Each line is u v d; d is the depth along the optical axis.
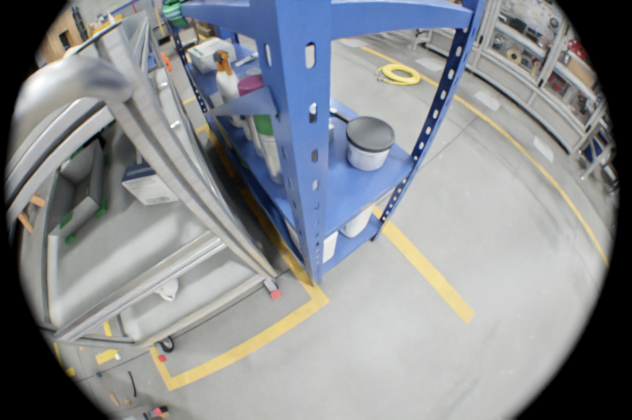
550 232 0.846
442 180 1.109
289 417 0.523
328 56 0.133
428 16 0.158
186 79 1.961
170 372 0.592
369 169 0.497
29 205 1.101
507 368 0.498
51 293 0.245
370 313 0.765
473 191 1.059
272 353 0.685
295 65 0.124
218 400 0.548
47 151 0.100
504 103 1.643
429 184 1.098
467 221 0.960
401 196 0.635
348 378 0.619
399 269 0.859
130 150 0.510
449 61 0.307
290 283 0.850
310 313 0.777
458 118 1.435
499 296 0.719
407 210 1.017
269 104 0.166
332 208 0.454
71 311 0.238
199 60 0.795
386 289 0.816
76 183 0.446
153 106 0.159
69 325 0.202
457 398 0.486
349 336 0.718
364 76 1.754
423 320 0.724
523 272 0.756
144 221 0.378
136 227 0.370
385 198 1.060
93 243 0.342
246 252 0.499
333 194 0.473
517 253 0.821
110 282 0.297
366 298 0.801
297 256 0.776
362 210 0.466
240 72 0.829
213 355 0.666
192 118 1.514
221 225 0.367
